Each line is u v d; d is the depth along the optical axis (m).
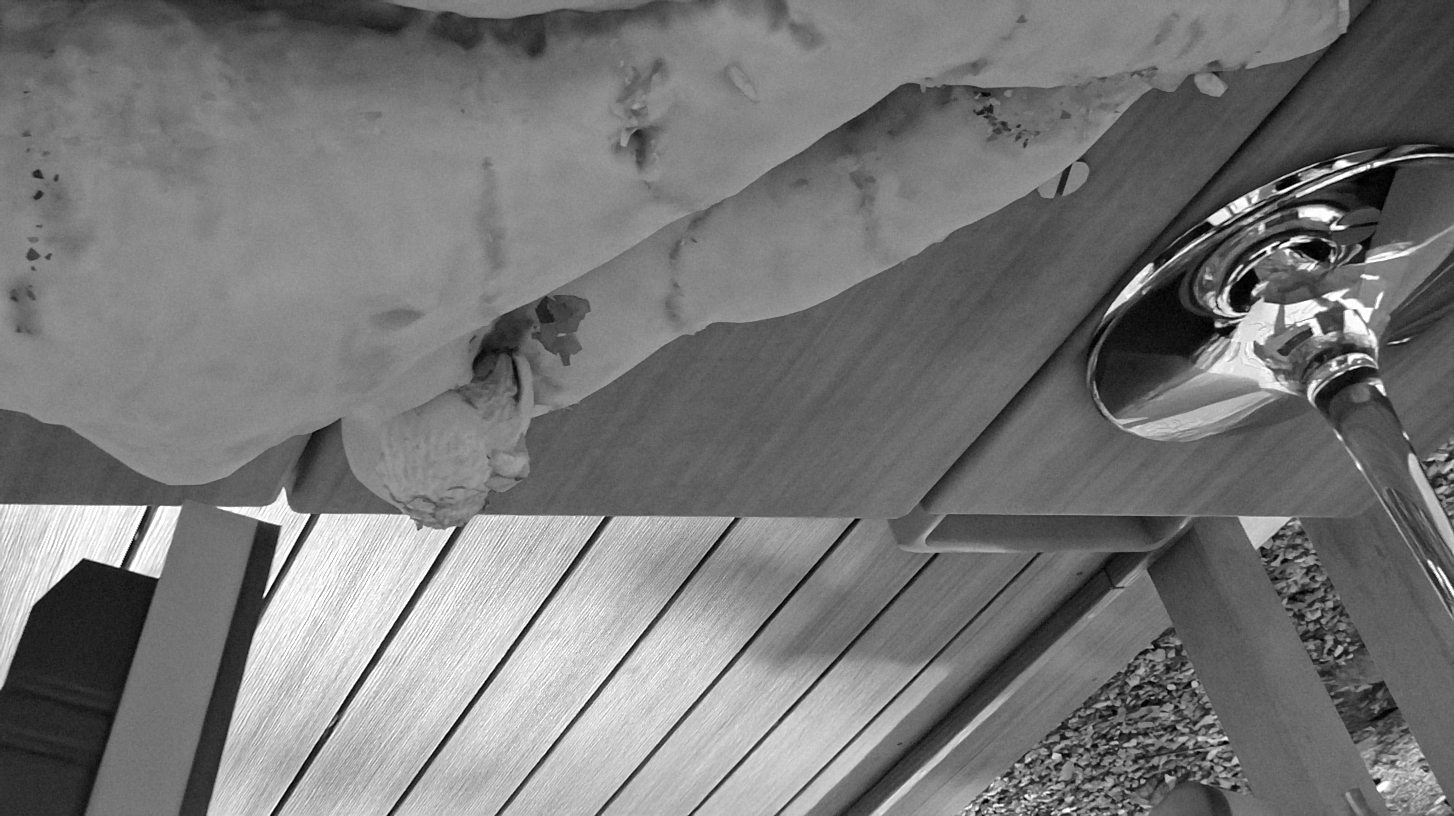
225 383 0.180
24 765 0.120
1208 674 2.252
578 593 2.038
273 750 2.121
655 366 0.280
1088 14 0.192
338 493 0.283
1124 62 0.202
